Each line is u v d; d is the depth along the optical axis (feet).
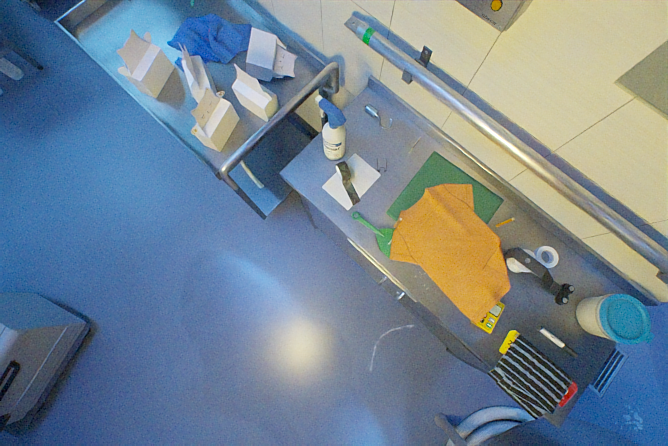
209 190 6.354
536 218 3.245
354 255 4.809
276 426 5.365
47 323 4.846
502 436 3.862
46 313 5.121
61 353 5.250
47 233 6.159
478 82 2.560
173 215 6.235
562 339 3.012
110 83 6.939
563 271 3.161
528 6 1.855
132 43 3.450
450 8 2.253
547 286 3.067
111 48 4.094
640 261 2.747
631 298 2.752
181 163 6.492
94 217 6.231
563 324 3.044
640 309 2.741
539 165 2.454
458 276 3.141
